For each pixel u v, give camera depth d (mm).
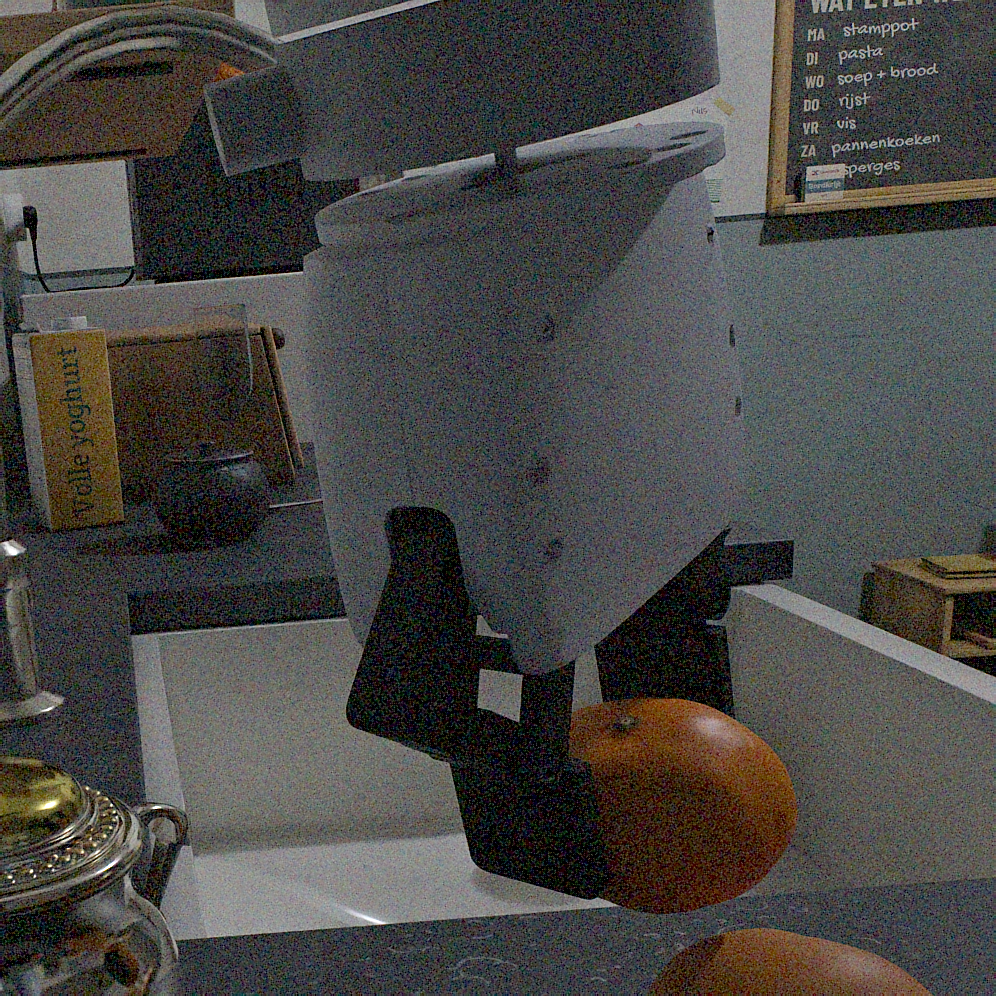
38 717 668
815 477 2858
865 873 815
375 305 232
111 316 1737
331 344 242
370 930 428
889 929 402
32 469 1251
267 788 991
